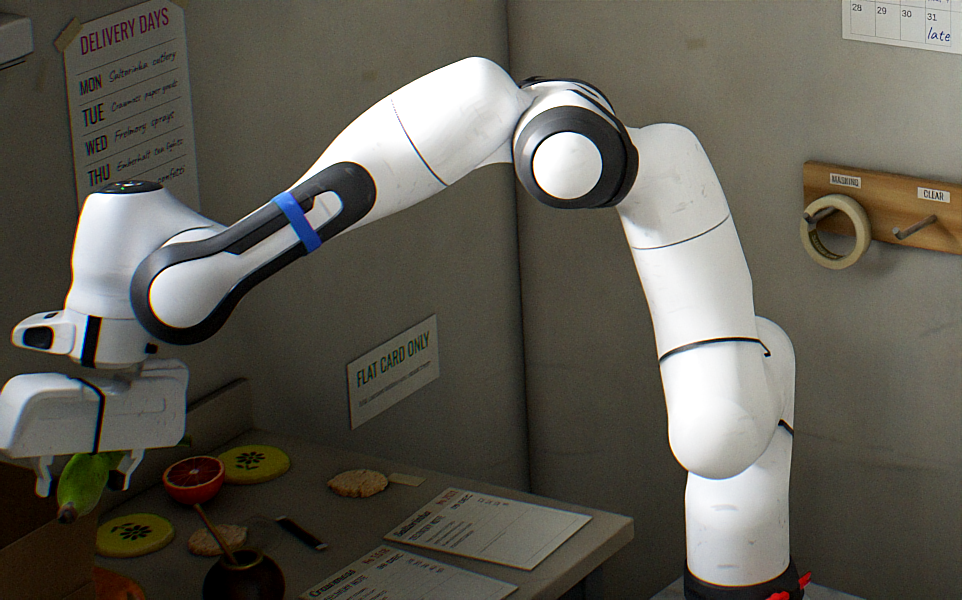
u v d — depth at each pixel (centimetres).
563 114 252.9
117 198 255.7
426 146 255.1
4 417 254.3
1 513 286.8
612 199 257.2
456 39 377.5
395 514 317.4
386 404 371.6
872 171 363.5
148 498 322.5
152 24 318.8
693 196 260.1
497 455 399.7
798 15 363.9
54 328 257.1
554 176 251.6
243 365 342.2
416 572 302.2
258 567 288.0
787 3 364.3
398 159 254.9
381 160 254.3
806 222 364.4
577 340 397.2
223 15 330.8
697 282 260.9
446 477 327.2
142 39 317.5
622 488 400.2
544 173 251.8
